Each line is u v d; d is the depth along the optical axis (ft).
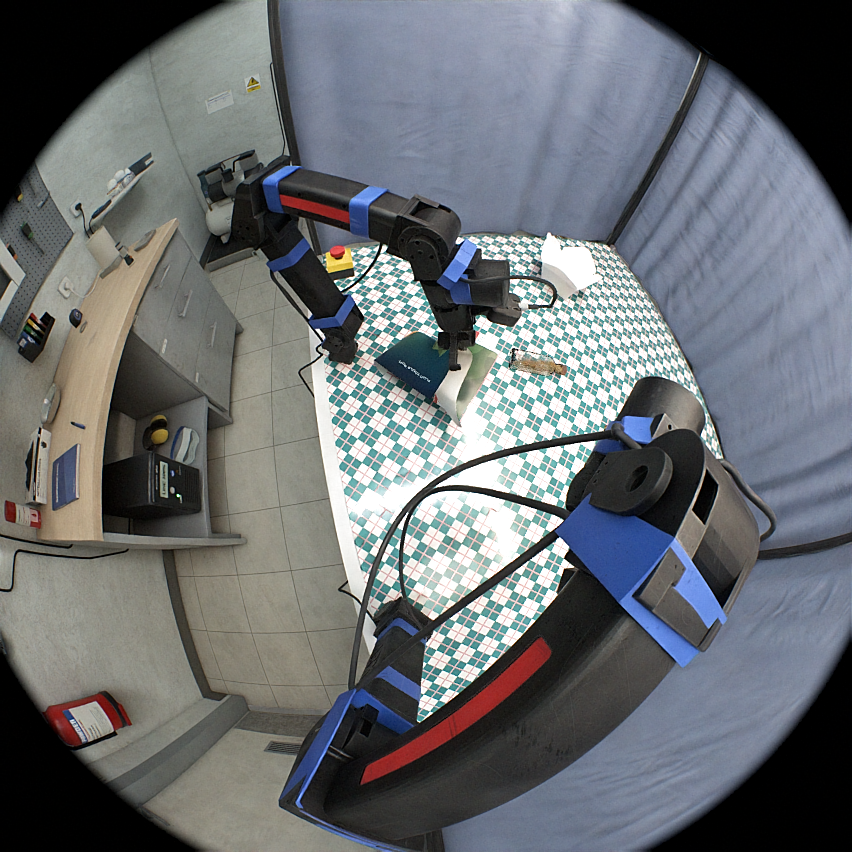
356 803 0.169
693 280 1.903
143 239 2.154
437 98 1.189
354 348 1.989
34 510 0.920
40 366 1.219
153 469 2.229
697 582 0.189
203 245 5.499
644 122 1.051
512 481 1.849
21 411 0.913
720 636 1.022
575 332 2.276
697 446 0.242
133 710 1.071
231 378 4.690
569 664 0.218
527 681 0.244
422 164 1.804
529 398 2.041
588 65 0.651
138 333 2.028
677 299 2.217
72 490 1.154
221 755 1.432
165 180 3.045
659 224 1.979
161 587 3.019
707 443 2.040
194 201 4.547
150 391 2.912
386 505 1.764
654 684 0.182
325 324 1.604
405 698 0.624
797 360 0.923
